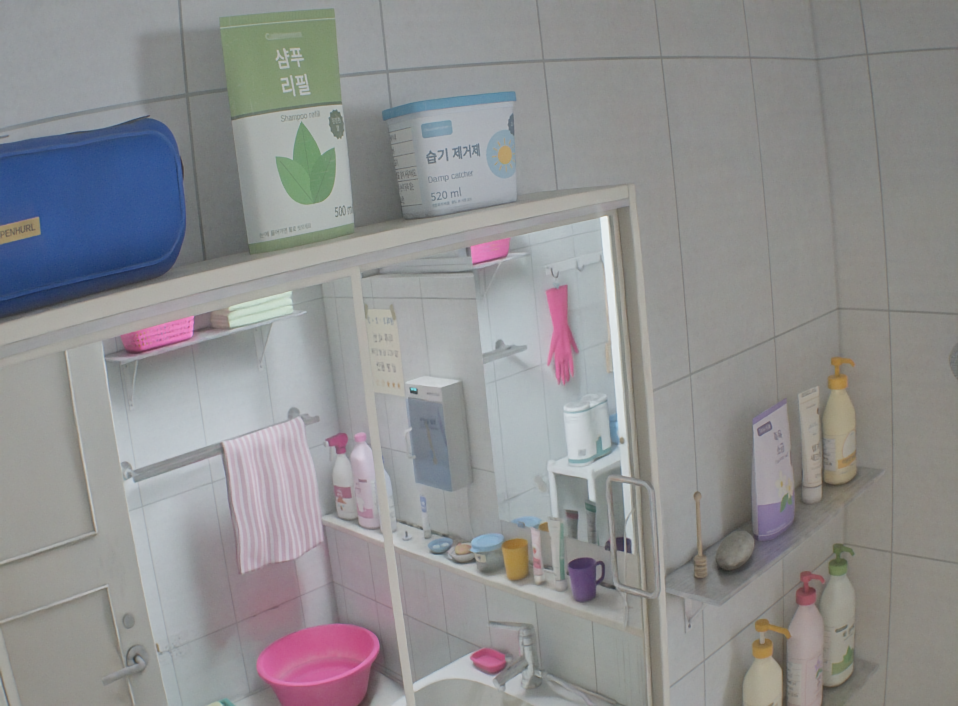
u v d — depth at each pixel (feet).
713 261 4.819
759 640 5.067
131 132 2.496
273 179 2.843
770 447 4.813
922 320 5.253
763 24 5.092
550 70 4.023
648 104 4.445
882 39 5.096
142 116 2.630
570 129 4.114
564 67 4.076
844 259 5.628
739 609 5.148
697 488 4.815
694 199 4.697
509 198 3.383
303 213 2.895
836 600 5.441
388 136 3.511
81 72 2.740
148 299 2.416
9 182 2.240
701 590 4.451
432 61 3.622
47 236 2.322
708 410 4.843
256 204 2.842
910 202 5.179
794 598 5.554
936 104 4.898
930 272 5.153
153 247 2.539
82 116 2.756
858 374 5.686
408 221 3.225
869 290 5.522
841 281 5.674
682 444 4.713
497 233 3.180
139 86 2.875
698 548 4.580
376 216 3.495
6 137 2.380
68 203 2.354
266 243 2.864
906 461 5.491
